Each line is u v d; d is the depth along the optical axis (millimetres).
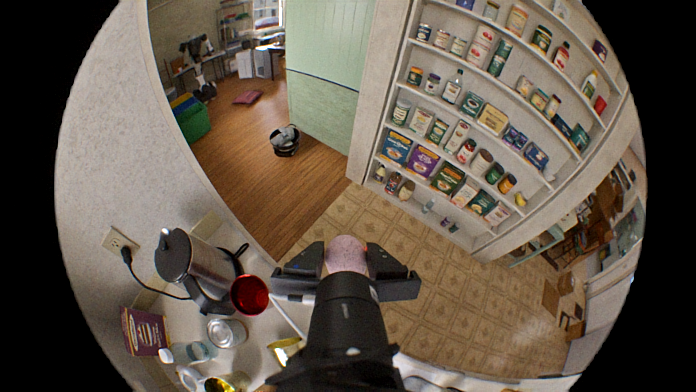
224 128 2124
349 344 77
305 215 1562
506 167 963
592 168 371
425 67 916
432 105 1062
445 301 1226
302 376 51
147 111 166
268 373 273
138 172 193
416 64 935
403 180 1657
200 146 1882
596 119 264
